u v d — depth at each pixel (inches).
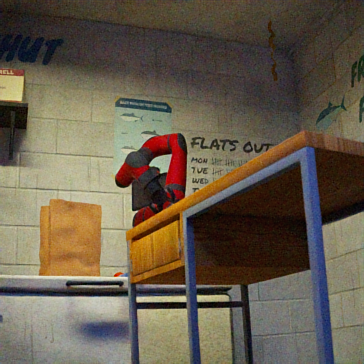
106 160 122.10
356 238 121.88
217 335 91.47
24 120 111.02
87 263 94.52
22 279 79.64
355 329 120.06
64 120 120.21
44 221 94.87
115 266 116.72
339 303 126.48
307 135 45.40
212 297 92.98
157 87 132.72
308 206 43.93
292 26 141.77
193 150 132.51
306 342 131.76
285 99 148.81
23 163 113.26
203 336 90.34
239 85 143.41
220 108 139.05
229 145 137.26
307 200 44.11
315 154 47.29
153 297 88.55
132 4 125.42
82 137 120.91
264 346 126.71
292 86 151.09
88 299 83.63
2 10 119.61
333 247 130.40
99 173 120.56
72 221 94.15
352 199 63.78
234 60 144.97
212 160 134.04
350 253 123.99
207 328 91.04
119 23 132.43
